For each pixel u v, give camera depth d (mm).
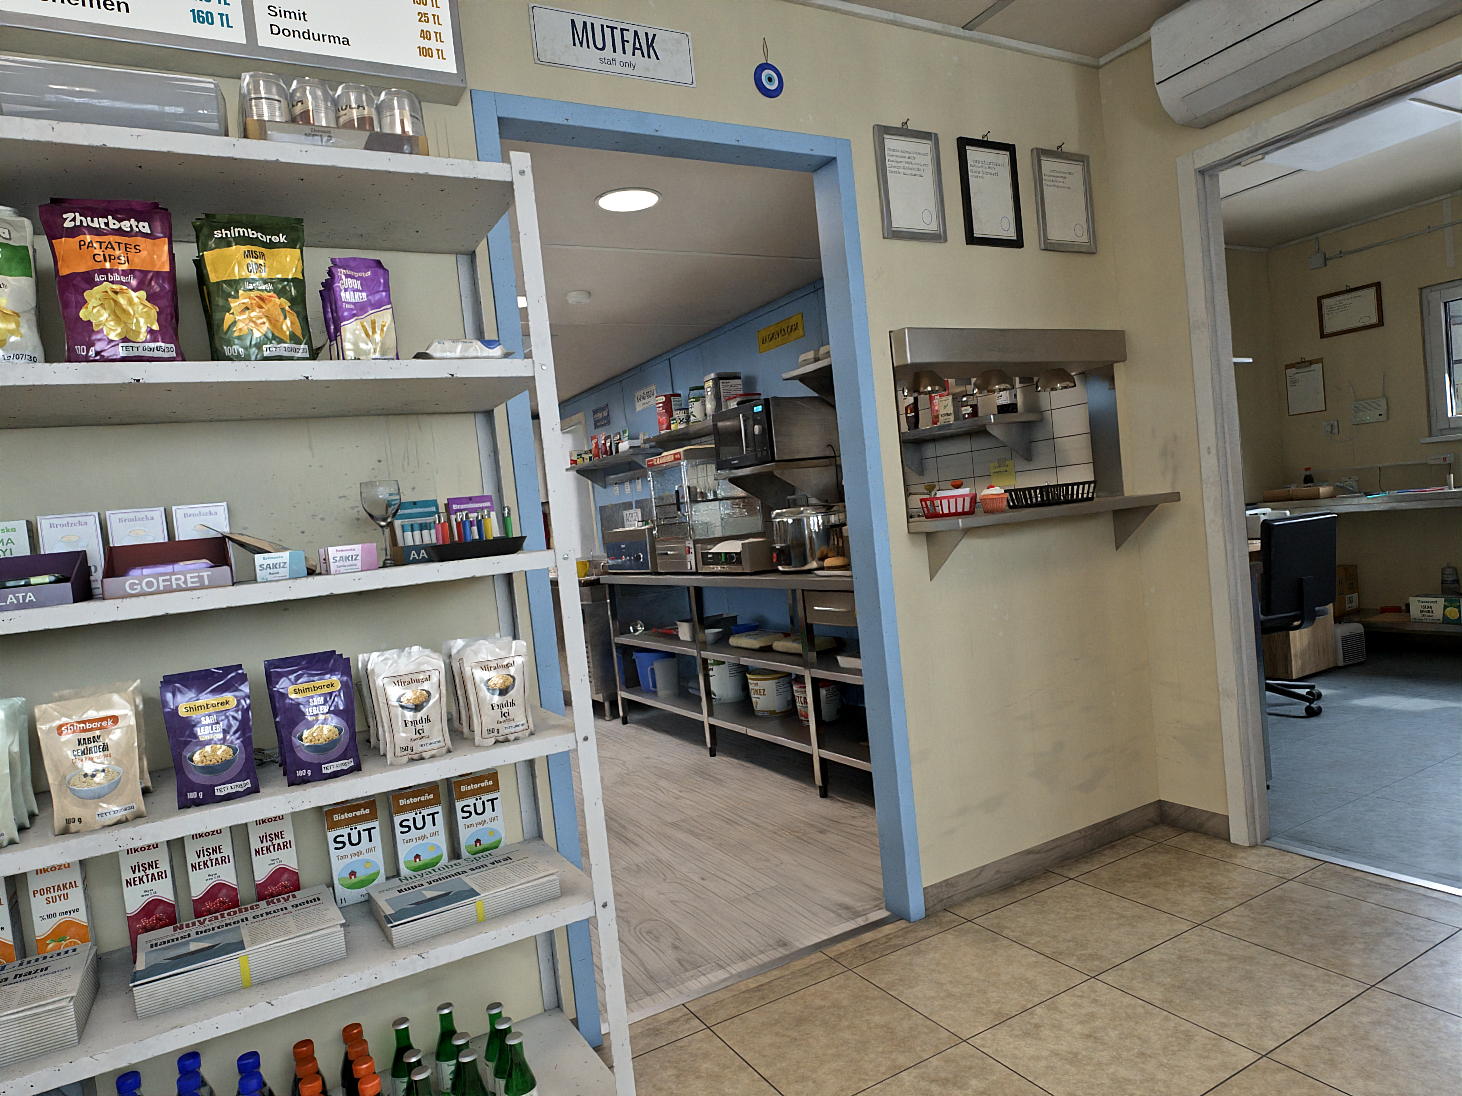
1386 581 5384
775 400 4105
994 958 2279
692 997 2238
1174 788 2988
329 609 1817
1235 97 2456
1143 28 2734
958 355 2547
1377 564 5416
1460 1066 1705
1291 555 4034
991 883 2670
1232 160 2625
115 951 1626
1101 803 2902
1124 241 2919
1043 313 2796
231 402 1540
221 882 1625
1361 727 3864
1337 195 4718
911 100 2552
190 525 1621
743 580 3964
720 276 4081
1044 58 2810
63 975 1372
